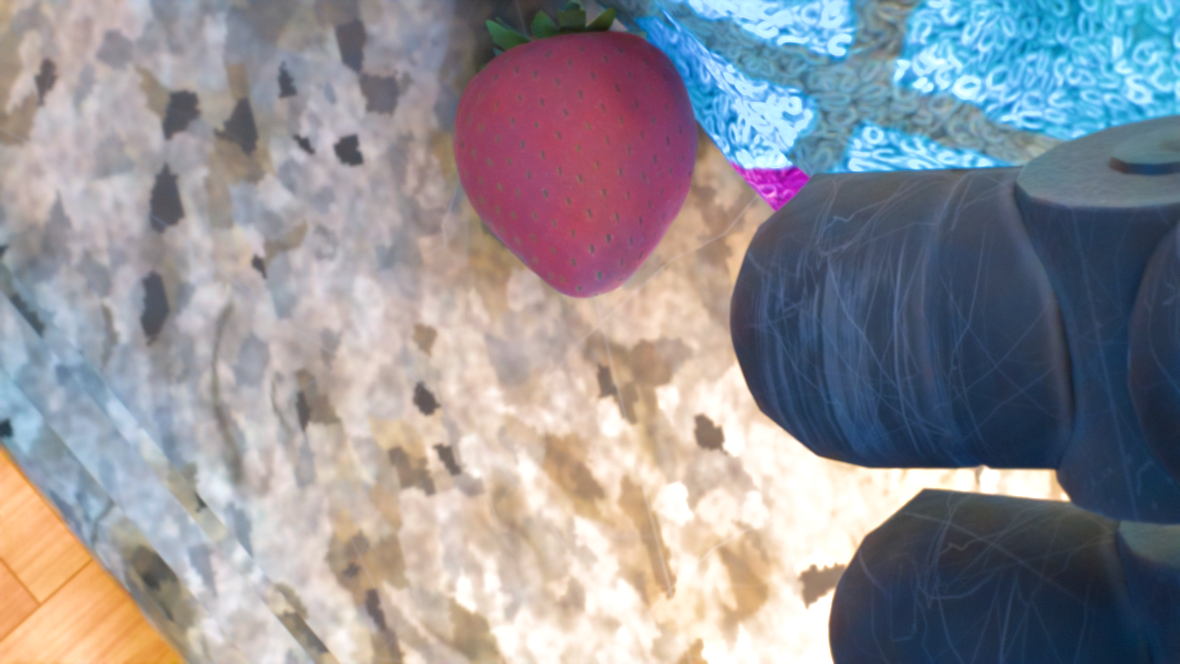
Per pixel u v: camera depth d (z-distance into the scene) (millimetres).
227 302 350
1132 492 162
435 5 357
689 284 365
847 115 333
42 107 345
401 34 356
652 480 363
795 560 368
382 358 355
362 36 355
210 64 350
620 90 339
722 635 365
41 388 349
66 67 346
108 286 347
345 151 354
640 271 363
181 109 349
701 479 365
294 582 352
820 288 167
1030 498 182
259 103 352
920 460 169
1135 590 173
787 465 368
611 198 337
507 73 342
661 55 346
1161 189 158
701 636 365
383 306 355
